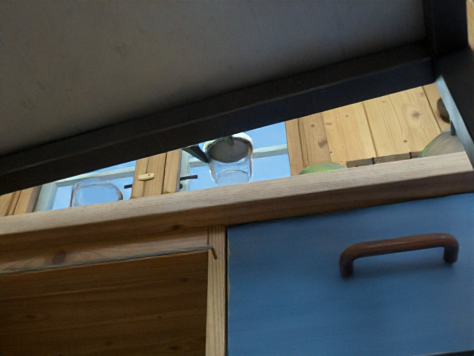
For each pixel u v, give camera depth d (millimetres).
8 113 578
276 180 662
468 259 573
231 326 572
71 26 507
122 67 540
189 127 552
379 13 501
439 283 560
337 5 495
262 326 566
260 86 549
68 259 680
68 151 581
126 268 671
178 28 510
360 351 527
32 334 866
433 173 623
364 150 1454
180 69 542
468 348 508
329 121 1559
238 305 588
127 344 890
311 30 513
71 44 520
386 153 1433
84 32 511
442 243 551
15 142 607
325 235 631
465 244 586
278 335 555
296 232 642
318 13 501
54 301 797
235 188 665
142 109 577
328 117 1571
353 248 564
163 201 673
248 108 536
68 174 596
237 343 557
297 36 518
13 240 695
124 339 878
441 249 588
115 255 670
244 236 652
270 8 497
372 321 546
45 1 488
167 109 577
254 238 647
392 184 630
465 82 458
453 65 477
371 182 631
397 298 558
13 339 877
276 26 510
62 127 593
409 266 581
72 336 870
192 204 660
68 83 552
